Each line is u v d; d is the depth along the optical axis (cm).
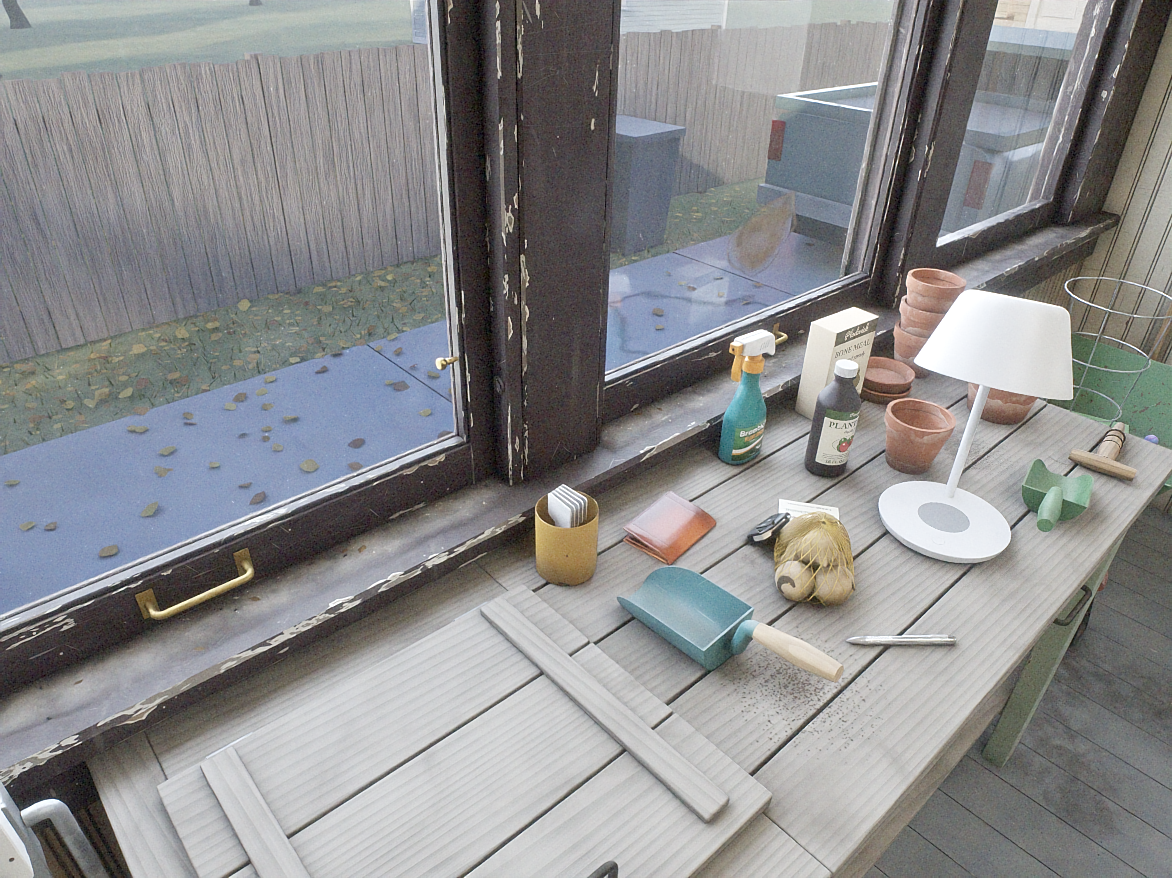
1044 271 228.6
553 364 107.9
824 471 126.8
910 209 161.2
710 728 86.0
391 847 71.7
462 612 100.2
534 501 110.5
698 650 89.1
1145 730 188.3
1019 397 138.4
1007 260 203.7
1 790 64.1
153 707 80.3
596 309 109.0
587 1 86.8
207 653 85.6
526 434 110.3
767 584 105.7
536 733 82.7
